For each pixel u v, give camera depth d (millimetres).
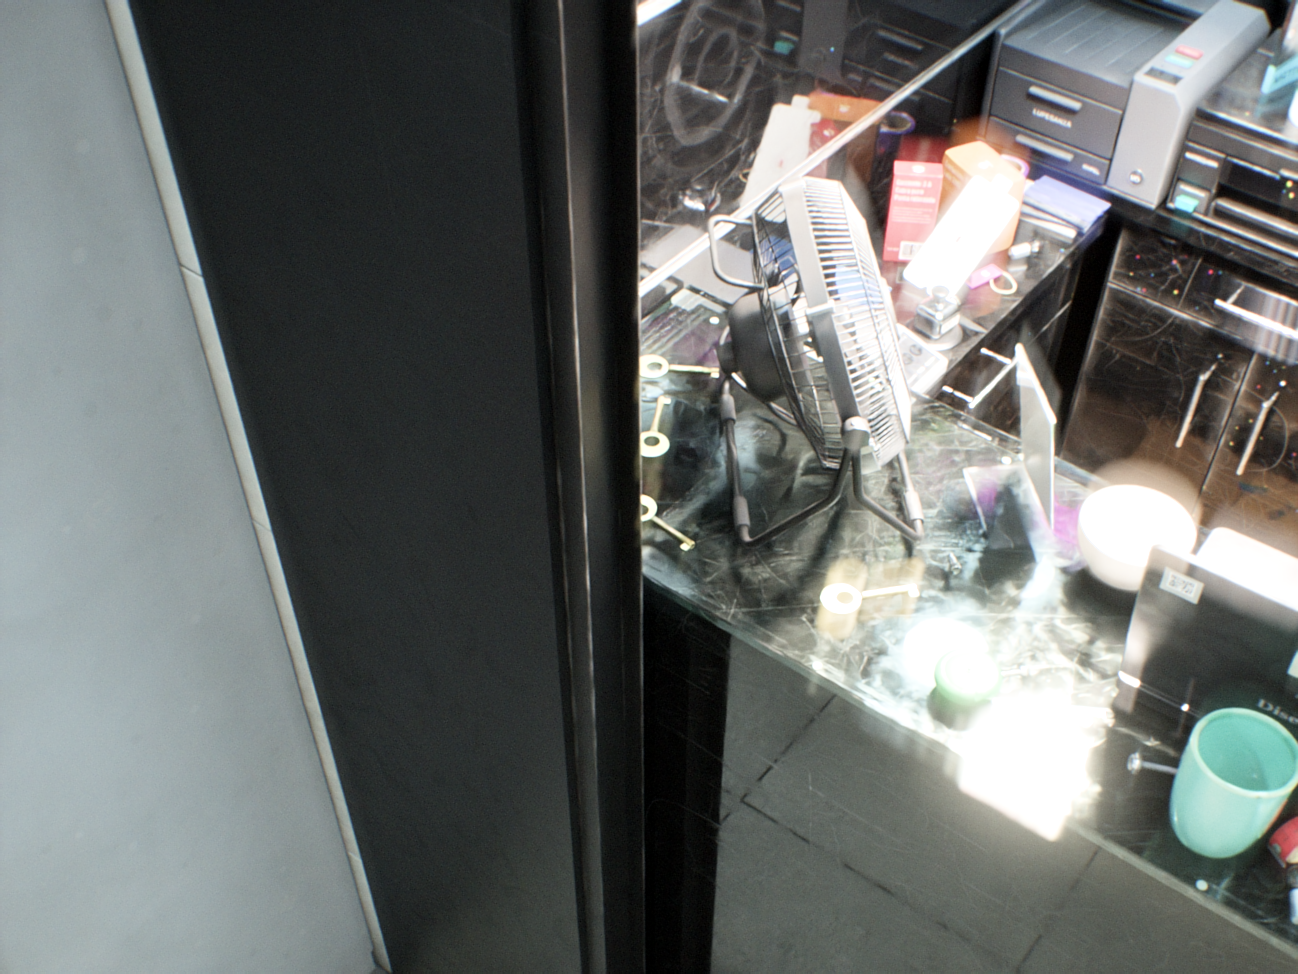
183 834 1615
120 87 1115
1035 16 1957
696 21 1378
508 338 1025
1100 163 1924
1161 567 1046
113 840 1523
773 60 1522
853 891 1438
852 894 1443
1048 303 1978
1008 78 1930
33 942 1496
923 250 1827
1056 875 1222
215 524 1425
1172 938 1179
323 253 1101
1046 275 1865
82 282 1170
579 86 913
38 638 1308
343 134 998
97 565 1325
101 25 1078
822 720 1292
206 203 1159
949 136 1977
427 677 1444
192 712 1530
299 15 950
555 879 1556
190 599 1446
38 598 1287
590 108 933
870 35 1666
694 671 1371
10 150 1066
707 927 1686
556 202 929
